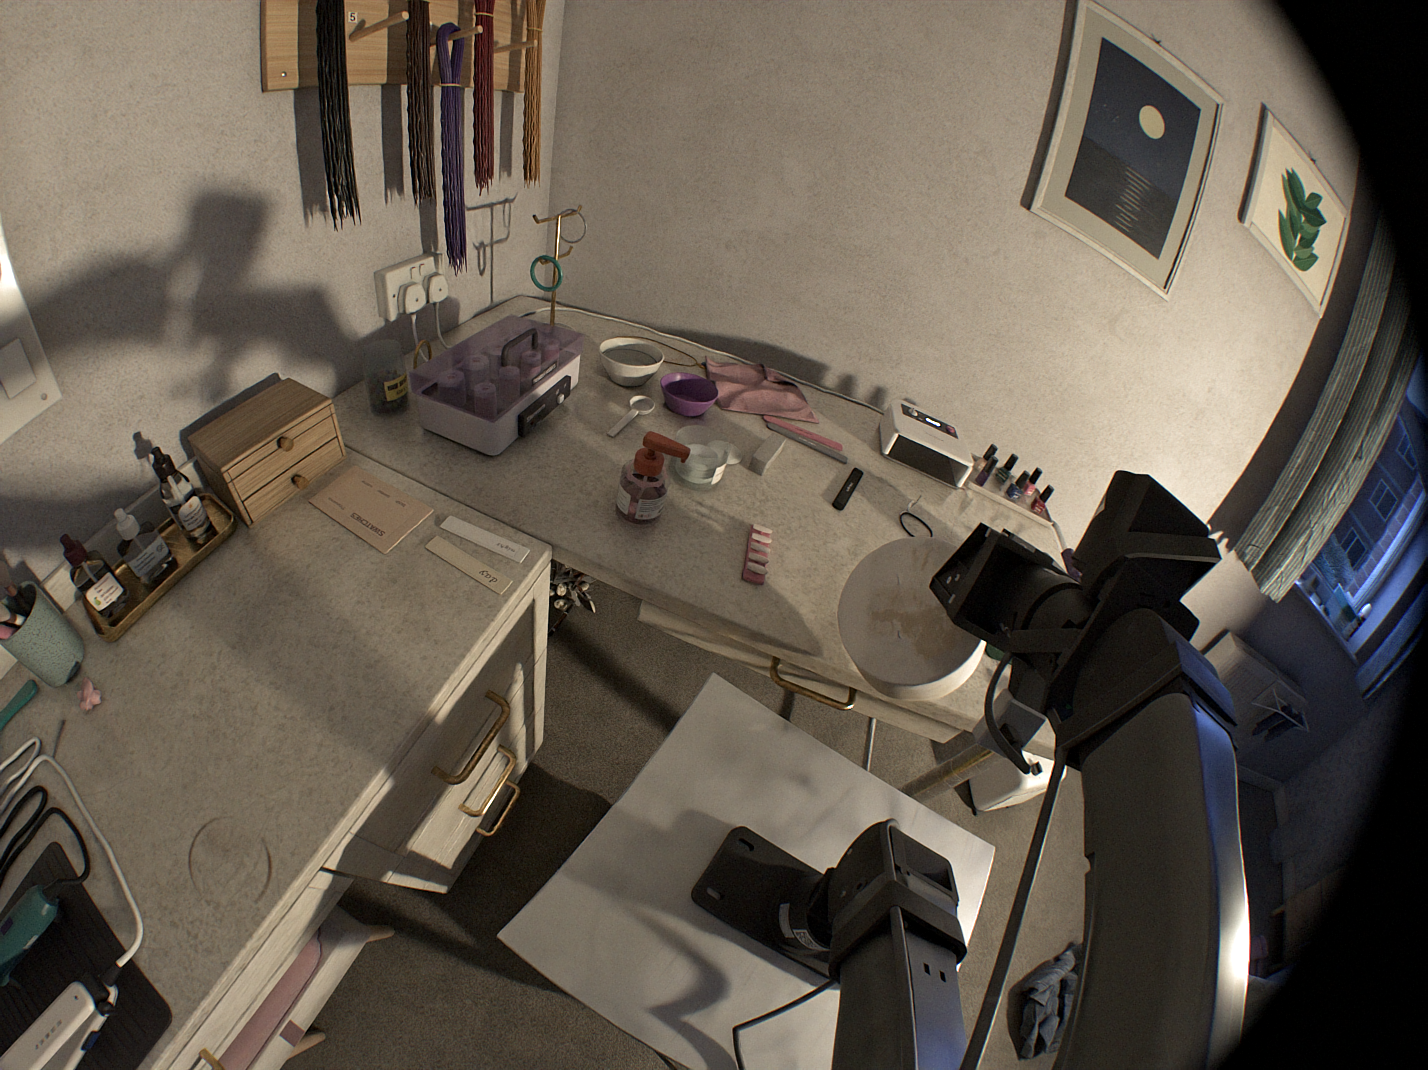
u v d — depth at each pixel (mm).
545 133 914
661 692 1195
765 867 300
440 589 477
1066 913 596
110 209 286
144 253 348
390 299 715
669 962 251
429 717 388
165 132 297
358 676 393
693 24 664
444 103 562
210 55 285
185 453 500
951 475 727
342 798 310
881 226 761
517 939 259
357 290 679
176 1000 142
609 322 1028
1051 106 427
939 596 335
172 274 393
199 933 193
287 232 517
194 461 508
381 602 455
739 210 882
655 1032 208
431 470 610
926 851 202
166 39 227
